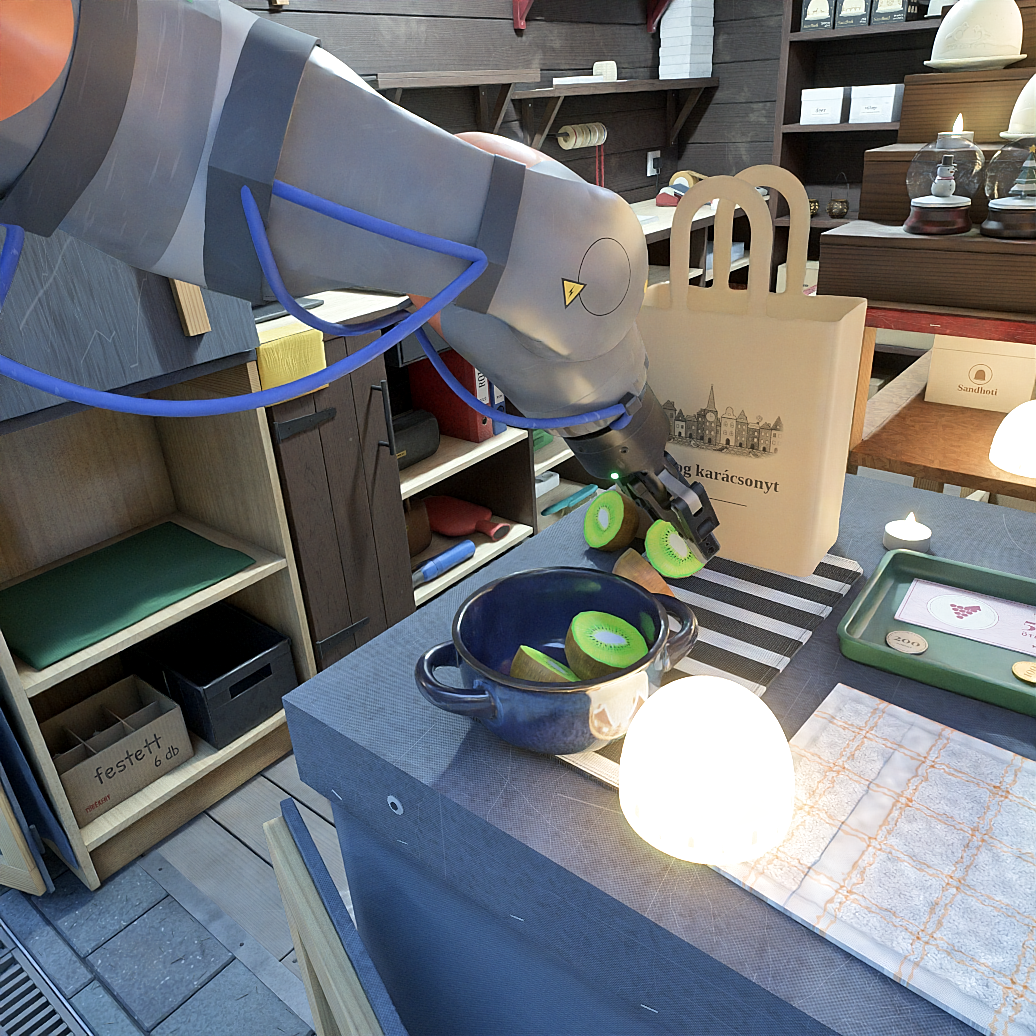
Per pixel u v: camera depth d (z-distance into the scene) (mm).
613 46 2873
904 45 2734
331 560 1835
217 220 389
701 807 443
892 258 946
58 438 1705
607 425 601
